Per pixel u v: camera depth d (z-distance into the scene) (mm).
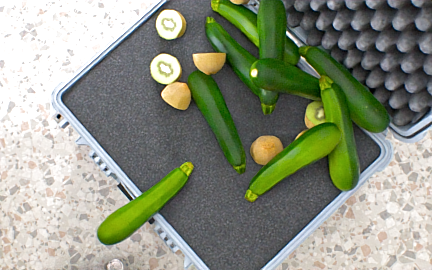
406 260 906
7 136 998
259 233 782
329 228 925
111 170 809
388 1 628
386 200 928
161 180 778
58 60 1020
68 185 972
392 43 678
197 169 807
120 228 731
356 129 802
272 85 674
